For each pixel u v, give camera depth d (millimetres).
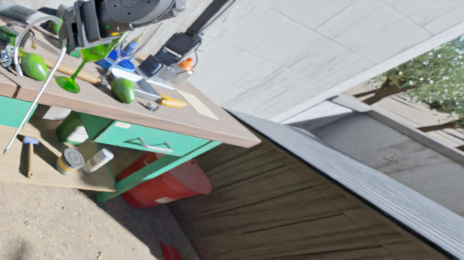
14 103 577
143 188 1224
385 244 727
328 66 1245
